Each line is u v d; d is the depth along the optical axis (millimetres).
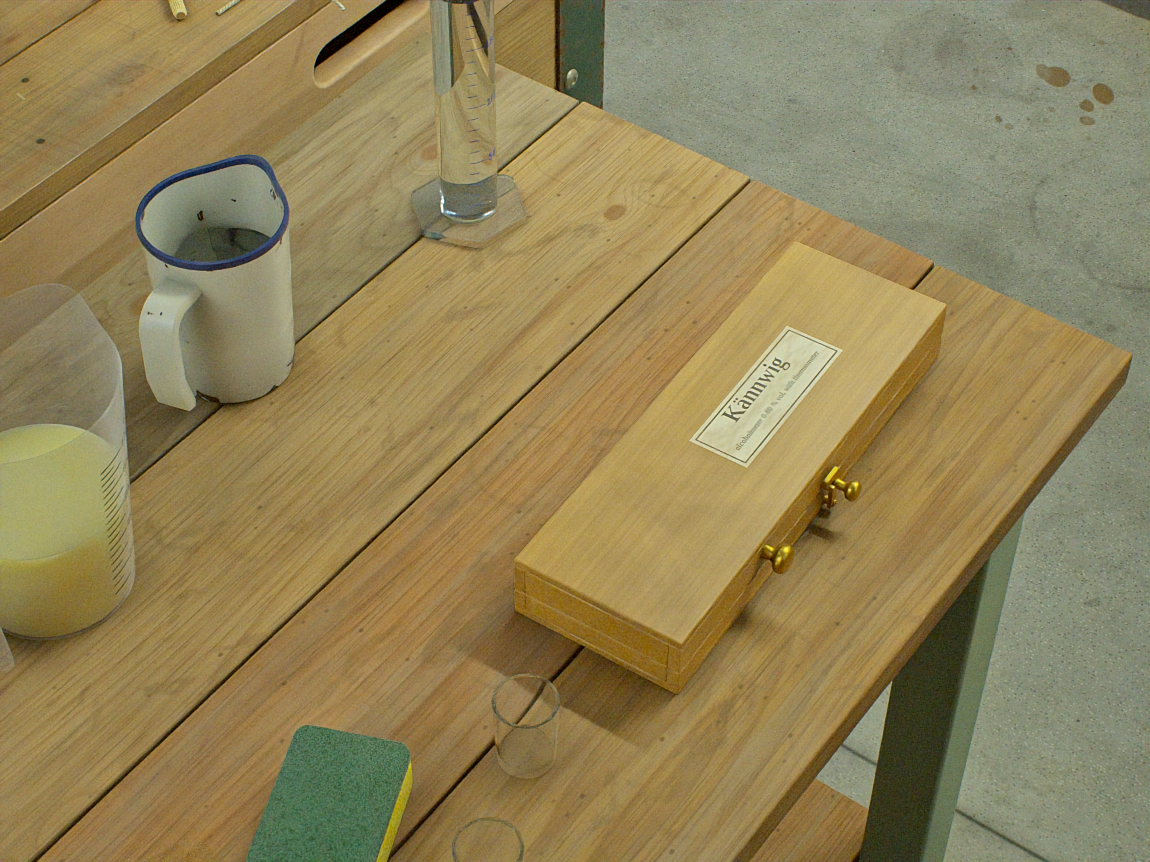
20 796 1189
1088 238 2726
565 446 1373
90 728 1221
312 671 1249
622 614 1220
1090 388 1412
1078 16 3052
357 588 1292
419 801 1188
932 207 2765
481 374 1417
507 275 1484
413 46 1663
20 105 1510
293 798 1149
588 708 1232
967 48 2998
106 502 1204
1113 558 2362
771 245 1507
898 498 1344
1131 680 2248
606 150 1577
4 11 1586
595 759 1208
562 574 1239
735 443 1311
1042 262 2694
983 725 2207
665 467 1297
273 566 1304
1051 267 2688
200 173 1365
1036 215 2755
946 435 1382
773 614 1280
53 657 1255
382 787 1154
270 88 1619
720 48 2995
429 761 1207
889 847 1789
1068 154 2840
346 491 1346
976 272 2680
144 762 1205
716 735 1220
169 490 1345
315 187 1547
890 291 1405
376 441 1375
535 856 1165
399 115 1604
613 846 1169
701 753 1211
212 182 1374
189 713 1232
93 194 1504
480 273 1485
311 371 1418
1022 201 2774
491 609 1282
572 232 1515
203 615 1277
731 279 1482
